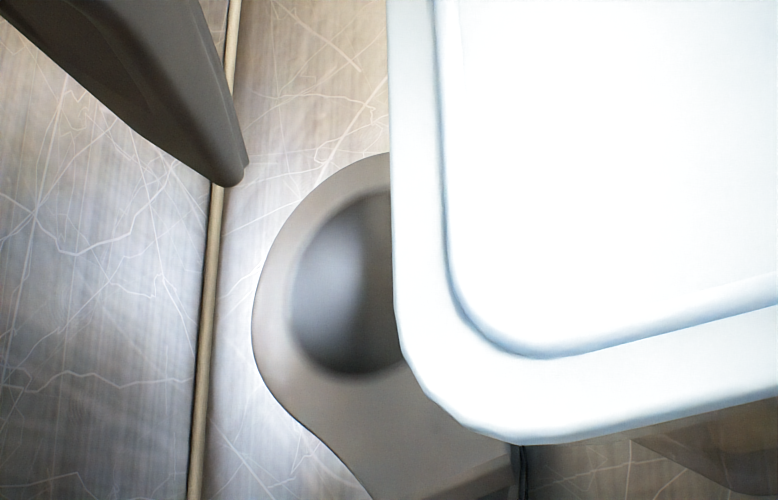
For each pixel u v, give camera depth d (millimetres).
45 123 222
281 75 271
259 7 286
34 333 208
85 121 233
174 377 239
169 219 250
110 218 233
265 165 262
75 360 215
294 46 273
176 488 231
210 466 235
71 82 232
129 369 228
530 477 197
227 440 236
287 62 272
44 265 214
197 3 84
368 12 264
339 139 253
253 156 265
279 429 230
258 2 287
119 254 233
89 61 94
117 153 239
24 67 221
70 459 208
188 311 248
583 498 191
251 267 252
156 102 89
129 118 102
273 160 261
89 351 219
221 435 238
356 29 264
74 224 223
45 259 214
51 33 94
